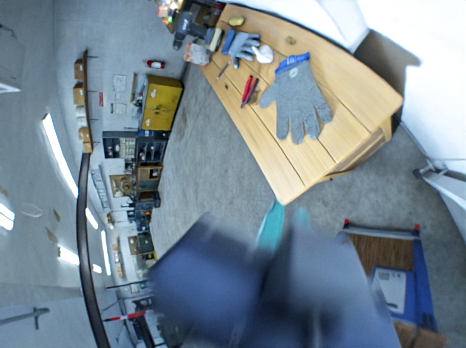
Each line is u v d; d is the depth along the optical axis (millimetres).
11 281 701
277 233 104
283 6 284
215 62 719
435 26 70
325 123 330
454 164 239
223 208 2354
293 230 54
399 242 564
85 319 2158
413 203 597
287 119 418
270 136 479
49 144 2285
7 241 831
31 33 944
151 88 3121
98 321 1958
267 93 466
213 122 2495
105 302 4313
